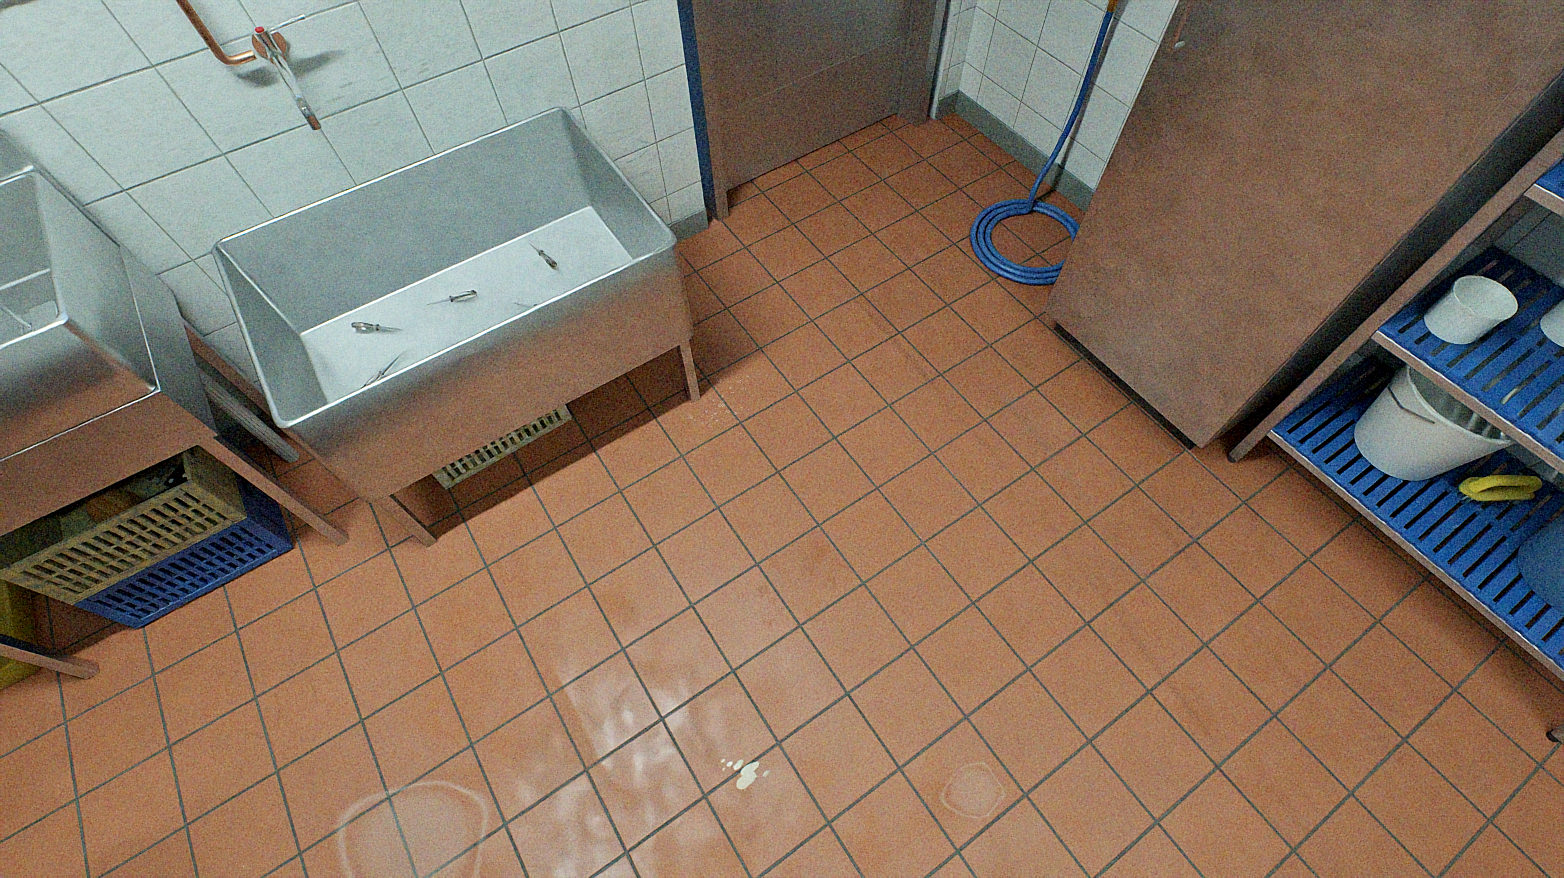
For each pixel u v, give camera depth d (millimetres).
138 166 1507
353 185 1780
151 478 1824
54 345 1200
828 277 2437
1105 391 2180
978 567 1904
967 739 1690
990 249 2467
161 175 1541
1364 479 1791
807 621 1840
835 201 2625
